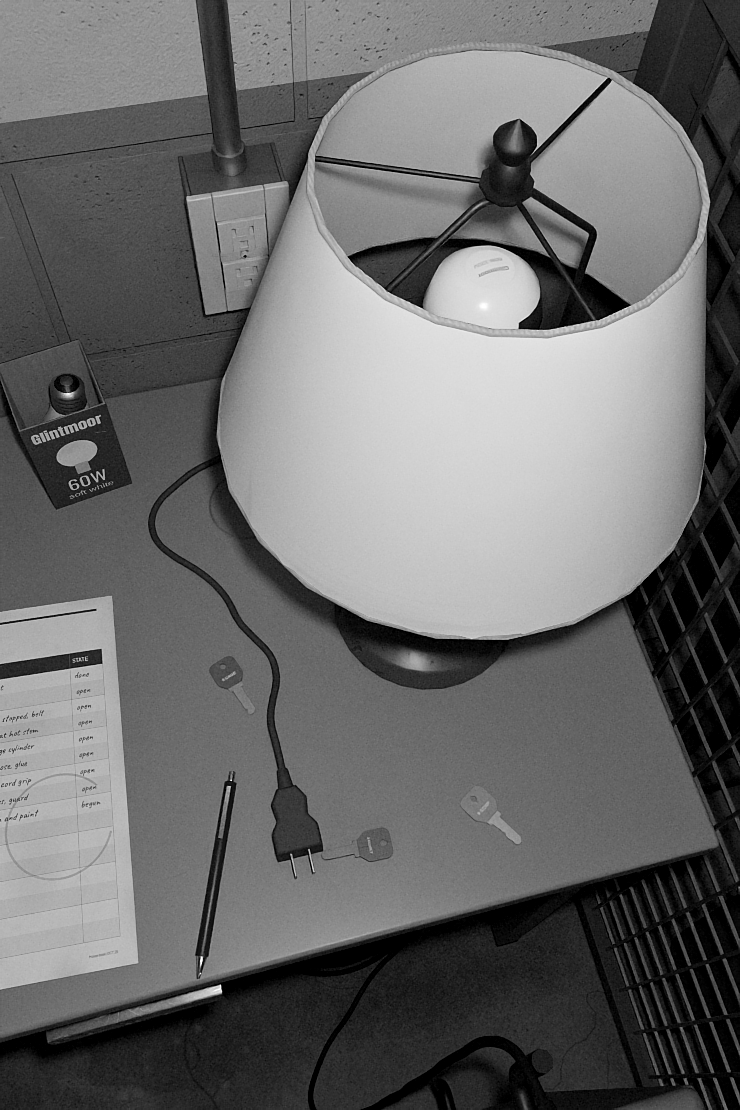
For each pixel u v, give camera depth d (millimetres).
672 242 530
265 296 497
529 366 411
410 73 482
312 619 822
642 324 417
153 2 611
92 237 755
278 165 709
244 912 719
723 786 897
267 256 752
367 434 455
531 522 474
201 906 720
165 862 733
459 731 784
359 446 462
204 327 870
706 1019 1037
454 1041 1377
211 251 734
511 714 791
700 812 762
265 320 494
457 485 457
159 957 704
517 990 1408
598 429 445
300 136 722
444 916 723
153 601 825
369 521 489
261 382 505
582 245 621
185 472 881
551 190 583
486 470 450
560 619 532
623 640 823
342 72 685
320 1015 1386
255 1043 1368
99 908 716
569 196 580
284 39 654
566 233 618
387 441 452
